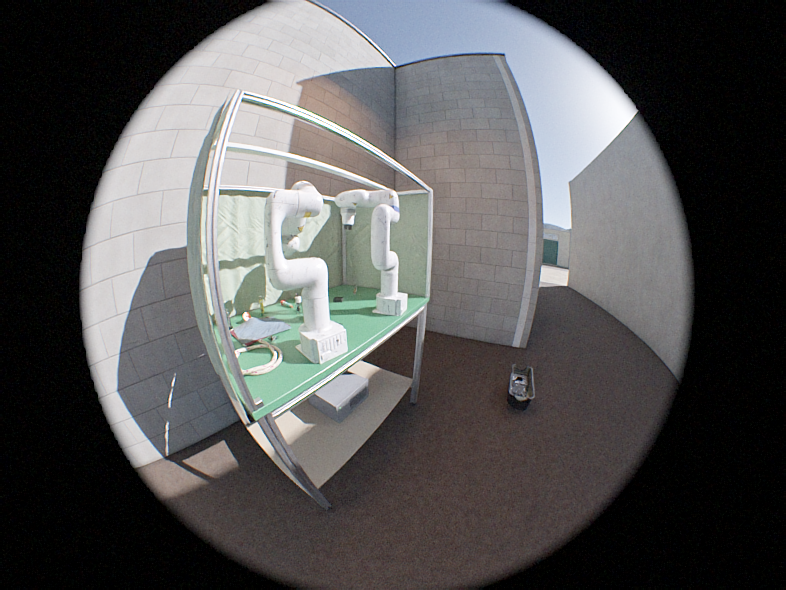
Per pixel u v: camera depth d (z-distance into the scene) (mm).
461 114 1812
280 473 686
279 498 512
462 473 755
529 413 1096
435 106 1936
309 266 499
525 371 1433
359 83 1469
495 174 1869
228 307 773
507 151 1695
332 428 910
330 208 1310
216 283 239
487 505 488
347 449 779
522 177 1702
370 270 1429
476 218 2133
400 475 793
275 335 657
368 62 1427
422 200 1121
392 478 773
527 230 1839
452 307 2521
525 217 1816
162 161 343
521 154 1613
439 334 2656
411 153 2324
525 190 1730
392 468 844
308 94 1037
